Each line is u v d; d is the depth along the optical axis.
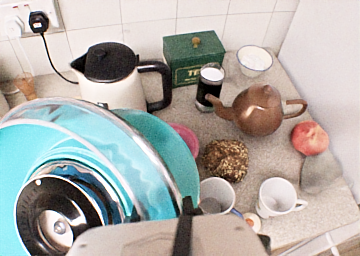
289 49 0.919
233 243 0.141
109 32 0.801
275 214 0.600
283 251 1.108
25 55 0.728
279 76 0.920
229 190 0.621
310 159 0.759
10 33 0.652
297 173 0.733
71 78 0.850
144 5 0.759
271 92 0.701
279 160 0.751
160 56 0.923
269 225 0.654
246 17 0.874
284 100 0.866
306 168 0.743
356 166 0.706
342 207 0.689
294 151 0.769
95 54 0.573
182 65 0.787
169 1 0.767
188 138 0.753
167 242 0.147
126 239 0.152
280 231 0.648
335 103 0.751
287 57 0.939
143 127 0.362
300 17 0.829
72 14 0.724
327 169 0.746
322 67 0.778
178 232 0.150
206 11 0.823
